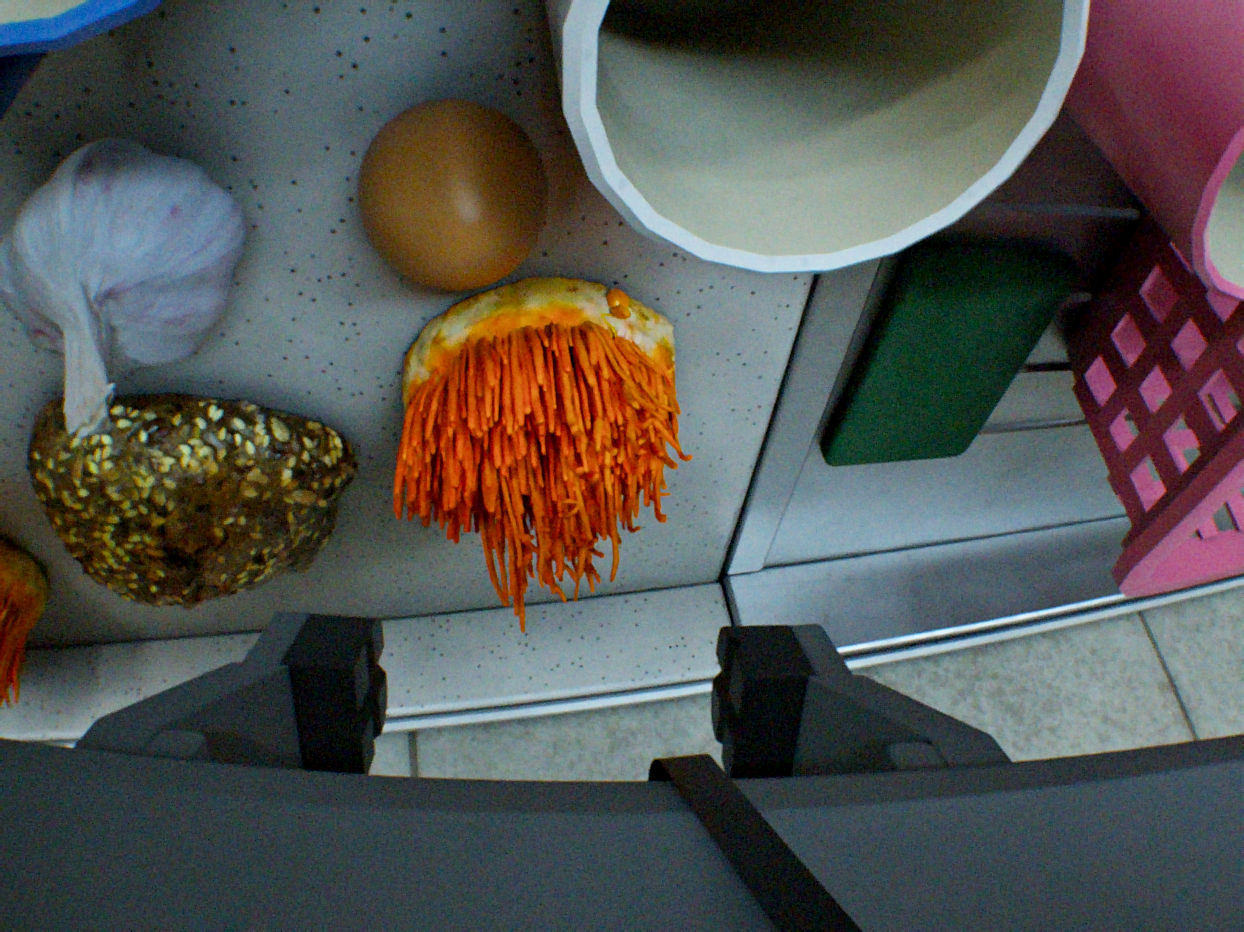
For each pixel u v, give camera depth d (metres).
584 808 0.061
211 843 0.052
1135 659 0.408
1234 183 0.167
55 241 0.141
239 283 0.207
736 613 0.395
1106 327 0.268
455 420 0.212
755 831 0.056
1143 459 0.251
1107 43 0.141
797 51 0.150
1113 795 0.063
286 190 0.187
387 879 0.051
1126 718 0.387
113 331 0.157
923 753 0.083
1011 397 0.326
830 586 0.408
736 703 0.104
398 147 0.151
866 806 0.062
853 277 0.250
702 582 0.407
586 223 0.215
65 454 0.211
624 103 0.126
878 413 0.303
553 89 0.180
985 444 0.354
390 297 0.223
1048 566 0.425
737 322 0.258
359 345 0.236
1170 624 0.423
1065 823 0.060
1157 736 0.382
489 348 0.218
